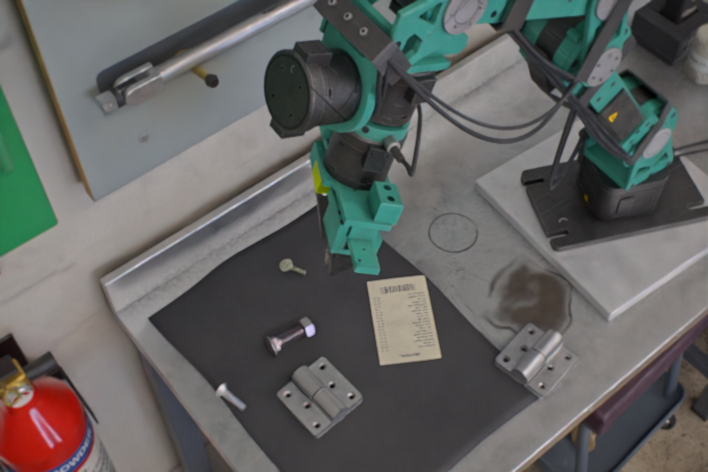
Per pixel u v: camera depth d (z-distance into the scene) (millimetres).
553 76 833
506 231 1203
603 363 1089
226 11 928
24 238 804
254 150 1155
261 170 1190
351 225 771
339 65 701
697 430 1970
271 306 1137
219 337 1111
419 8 665
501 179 1233
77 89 868
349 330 1116
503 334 1113
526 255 1180
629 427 1882
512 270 1167
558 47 862
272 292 1148
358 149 774
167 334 1114
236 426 1047
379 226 777
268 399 1063
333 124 745
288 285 1154
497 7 731
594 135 955
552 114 823
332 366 1075
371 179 797
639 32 1387
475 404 1056
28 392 1008
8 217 777
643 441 1827
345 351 1099
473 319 1126
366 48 674
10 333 1074
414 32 680
